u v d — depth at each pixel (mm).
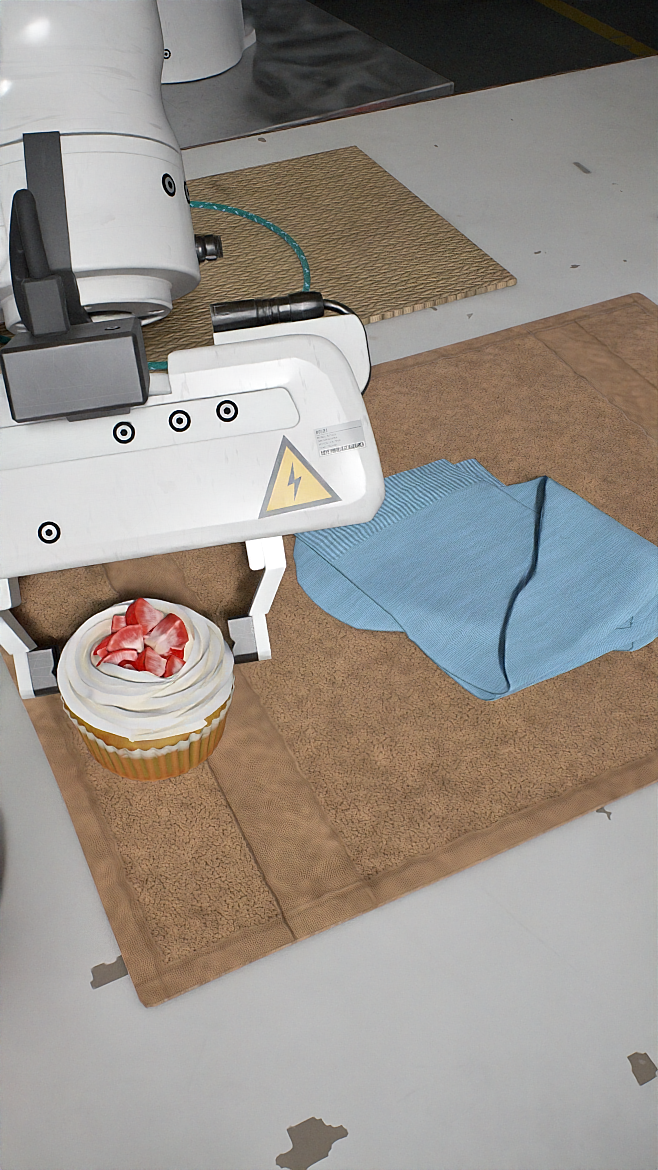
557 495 540
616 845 431
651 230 777
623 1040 378
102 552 432
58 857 427
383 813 438
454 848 427
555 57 3066
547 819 437
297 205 791
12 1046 376
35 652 440
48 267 366
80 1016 383
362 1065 372
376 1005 386
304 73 1072
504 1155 352
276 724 469
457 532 541
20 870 423
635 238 769
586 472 587
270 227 762
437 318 696
